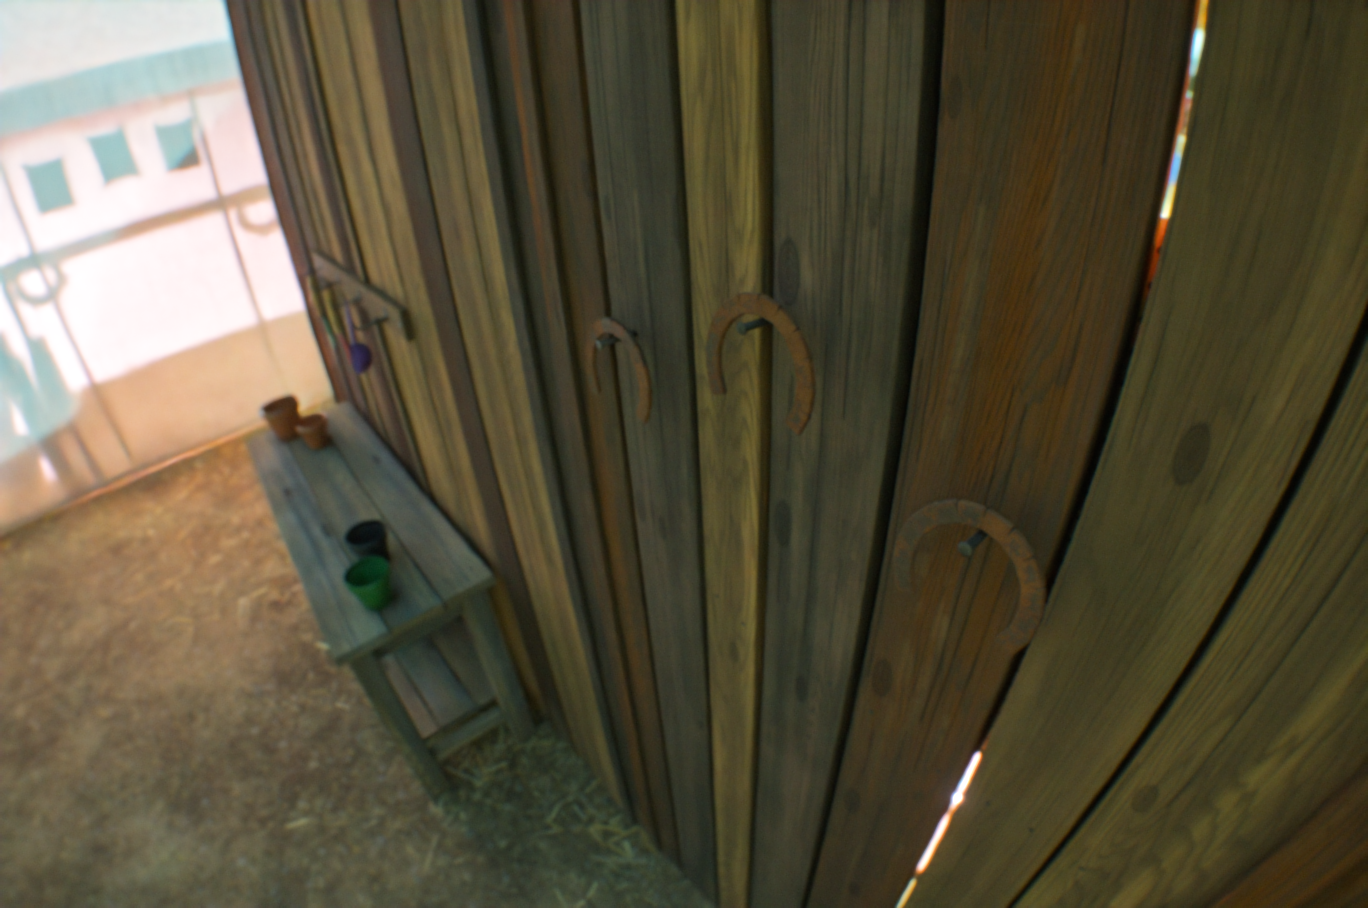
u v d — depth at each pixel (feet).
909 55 1.206
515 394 3.595
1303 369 0.874
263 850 5.524
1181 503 1.129
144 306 10.798
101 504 10.956
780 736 2.821
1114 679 1.386
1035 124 1.076
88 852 5.253
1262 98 0.773
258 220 11.669
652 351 2.386
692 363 2.270
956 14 1.090
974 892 2.133
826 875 3.060
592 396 2.892
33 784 5.847
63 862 5.108
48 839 5.298
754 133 1.604
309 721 6.909
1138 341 1.091
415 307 4.521
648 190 2.031
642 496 2.909
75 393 10.421
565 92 2.145
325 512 6.278
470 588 5.301
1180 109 1.011
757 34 1.465
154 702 7.038
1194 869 1.342
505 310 3.253
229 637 8.033
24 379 9.677
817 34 1.342
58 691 7.076
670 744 4.030
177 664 7.594
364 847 5.631
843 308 1.630
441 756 6.023
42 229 9.061
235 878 5.242
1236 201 0.866
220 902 5.016
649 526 2.975
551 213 2.491
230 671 7.523
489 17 2.319
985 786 1.882
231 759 6.414
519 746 6.656
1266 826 1.151
